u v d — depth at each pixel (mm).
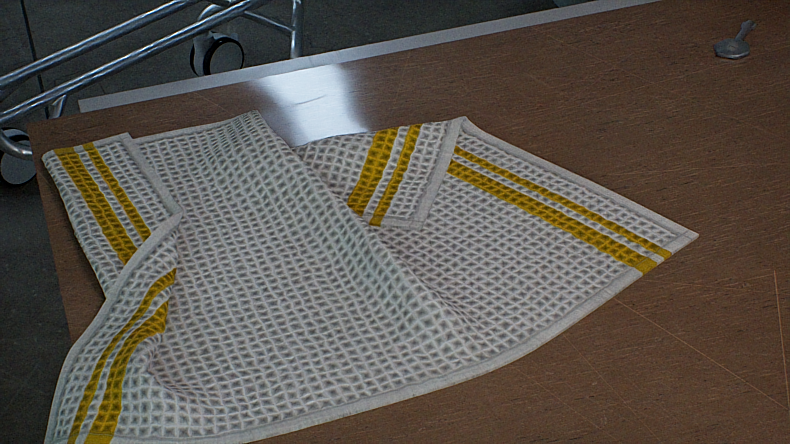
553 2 3394
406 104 1298
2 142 2535
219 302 1065
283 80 1347
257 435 945
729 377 971
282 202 1155
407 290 1035
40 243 2682
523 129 1251
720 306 1035
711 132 1230
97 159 1237
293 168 1168
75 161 1233
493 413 954
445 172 1192
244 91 1334
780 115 1247
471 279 1072
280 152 1184
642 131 1238
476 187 1174
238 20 3405
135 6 3498
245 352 1016
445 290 1063
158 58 3268
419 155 1208
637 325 1022
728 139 1220
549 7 3374
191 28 2770
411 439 938
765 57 1333
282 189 1161
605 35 1386
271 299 1065
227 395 979
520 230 1121
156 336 1011
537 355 1001
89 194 1186
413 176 1188
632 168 1190
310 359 1006
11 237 2704
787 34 1368
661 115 1258
